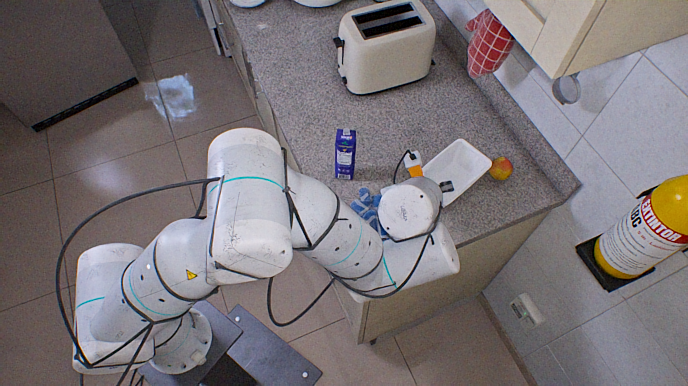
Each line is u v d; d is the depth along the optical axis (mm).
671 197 793
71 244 2105
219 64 2677
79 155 2350
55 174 2292
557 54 640
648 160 947
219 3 2222
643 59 879
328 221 642
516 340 1803
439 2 1473
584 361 1417
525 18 674
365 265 754
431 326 1933
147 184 2268
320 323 1935
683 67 813
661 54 842
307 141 1292
